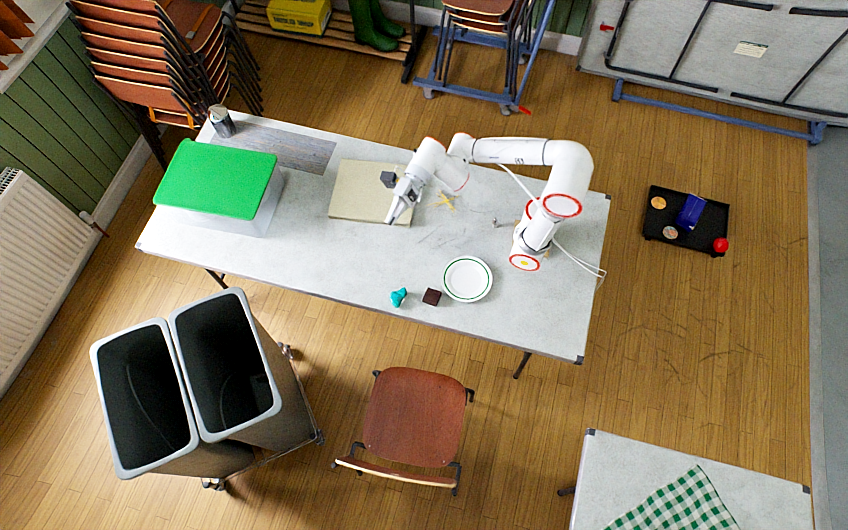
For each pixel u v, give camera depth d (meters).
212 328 2.131
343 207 2.234
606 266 2.976
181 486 2.511
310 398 2.680
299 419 2.209
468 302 2.095
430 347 2.786
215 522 2.448
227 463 2.201
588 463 1.852
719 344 2.792
